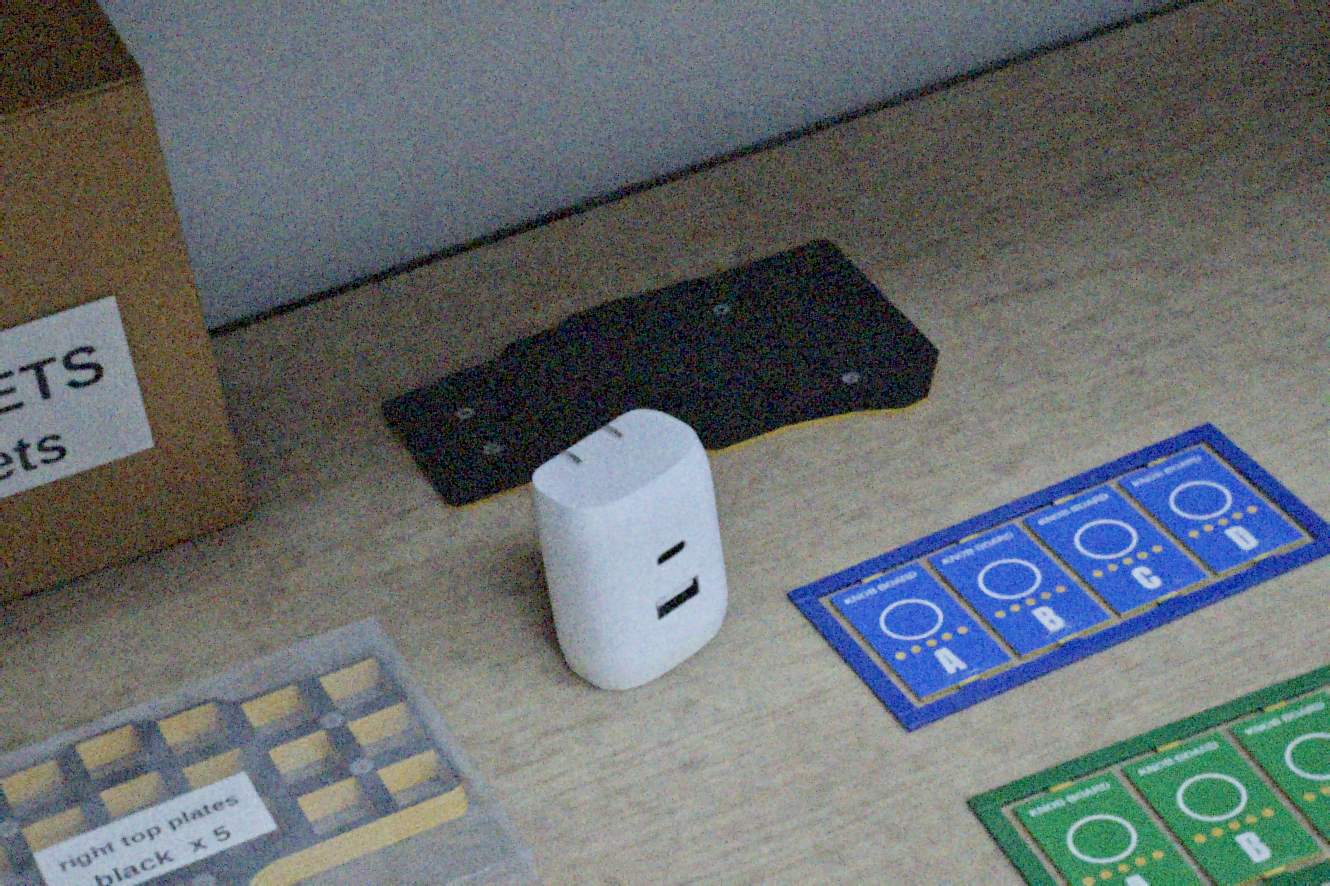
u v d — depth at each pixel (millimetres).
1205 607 772
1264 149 927
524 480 844
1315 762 724
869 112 987
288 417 883
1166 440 823
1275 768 724
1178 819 715
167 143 899
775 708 764
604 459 758
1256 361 848
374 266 945
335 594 819
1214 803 718
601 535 746
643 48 944
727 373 871
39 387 803
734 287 903
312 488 856
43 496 820
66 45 787
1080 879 704
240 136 906
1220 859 704
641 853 730
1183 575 780
